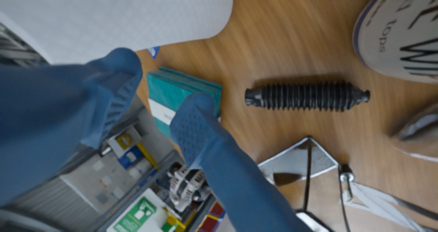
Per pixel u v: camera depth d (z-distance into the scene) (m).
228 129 0.343
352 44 0.134
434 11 0.060
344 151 0.207
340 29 0.133
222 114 0.326
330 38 0.145
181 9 0.118
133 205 1.712
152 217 1.839
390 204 0.204
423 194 0.174
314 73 0.181
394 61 0.077
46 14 0.051
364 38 0.101
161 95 0.313
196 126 0.070
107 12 0.067
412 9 0.067
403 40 0.068
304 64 0.183
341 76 0.160
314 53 0.167
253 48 0.211
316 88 0.158
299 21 0.156
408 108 0.133
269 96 0.200
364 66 0.137
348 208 0.261
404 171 0.168
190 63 0.296
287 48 0.184
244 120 0.301
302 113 0.223
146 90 0.462
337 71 0.160
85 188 2.974
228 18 0.201
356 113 0.169
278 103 0.194
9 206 2.355
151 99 0.349
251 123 0.295
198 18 0.148
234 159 0.055
